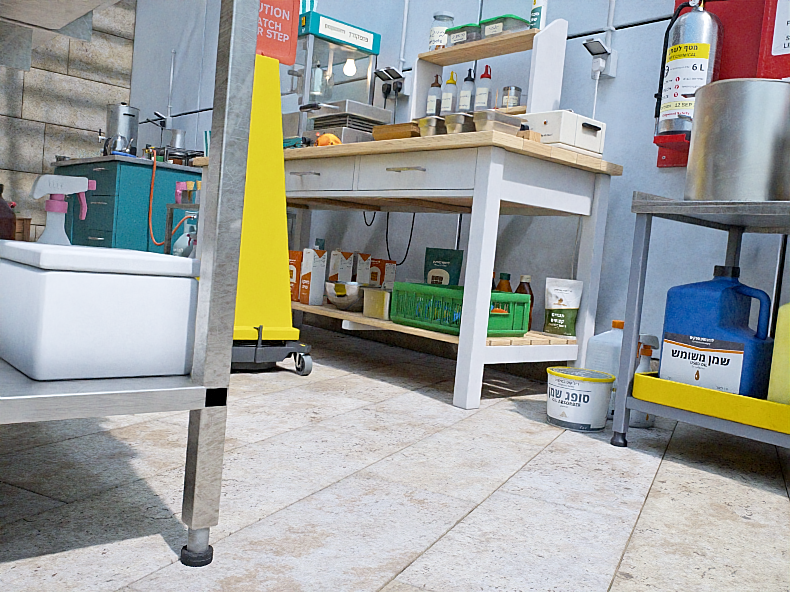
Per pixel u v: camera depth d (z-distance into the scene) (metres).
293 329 2.435
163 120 5.405
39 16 1.161
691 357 1.751
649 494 1.452
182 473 1.315
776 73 2.106
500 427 1.924
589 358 2.205
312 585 0.927
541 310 2.770
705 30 2.134
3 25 1.543
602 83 2.598
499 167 2.091
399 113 3.436
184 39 5.278
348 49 3.368
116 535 1.023
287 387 2.198
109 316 0.910
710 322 1.720
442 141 2.168
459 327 2.202
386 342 3.461
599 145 2.412
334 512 1.191
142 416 1.693
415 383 2.473
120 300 0.916
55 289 0.864
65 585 0.868
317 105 2.854
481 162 2.093
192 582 0.905
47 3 1.088
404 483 1.376
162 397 0.892
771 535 1.277
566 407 1.965
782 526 1.331
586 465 1.626
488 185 2.071
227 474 1.333
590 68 2.638
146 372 0.949
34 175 5.644
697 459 1.776
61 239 1.174
